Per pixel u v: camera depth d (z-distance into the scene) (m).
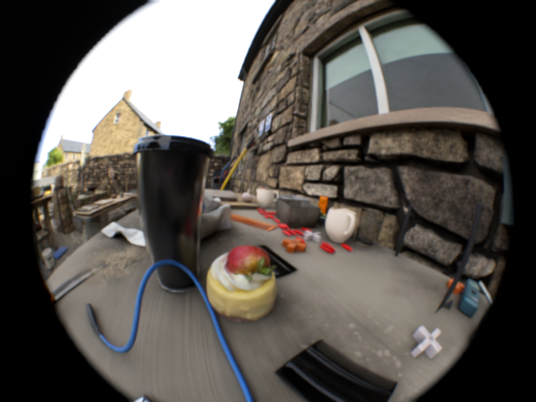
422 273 0.186
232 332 0.102
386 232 0.419
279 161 1.259
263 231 0.392
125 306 0.078
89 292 0.054
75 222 0.787
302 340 0.099
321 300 0.157
